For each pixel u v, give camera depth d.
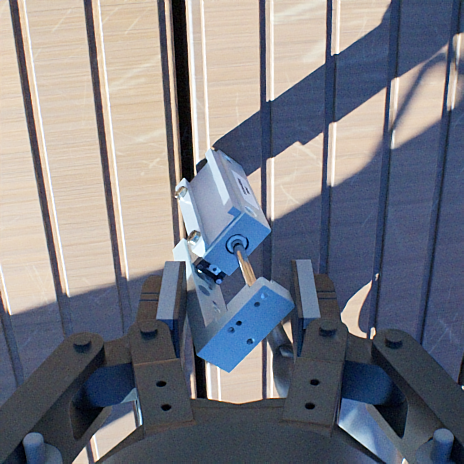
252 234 0.263
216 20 0.277
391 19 0.291
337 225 0.332
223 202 0.265
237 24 0.279
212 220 0.272
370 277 0.351
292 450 0.134
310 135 0.308
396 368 0.195
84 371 0.197
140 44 0.276
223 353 0.234
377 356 0.204
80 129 0.288
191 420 0.171
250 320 0.229
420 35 0.295
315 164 0.315
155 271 0.326
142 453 0.139
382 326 0.367
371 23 0.289
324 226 0.334
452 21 0.296
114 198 0.307
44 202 0.302
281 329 0.332
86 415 0.209
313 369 0.188
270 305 0.228
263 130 0.305
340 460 0.137
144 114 0.290
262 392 0.374
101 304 0.329
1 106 0.277
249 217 0.259
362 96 0.304
